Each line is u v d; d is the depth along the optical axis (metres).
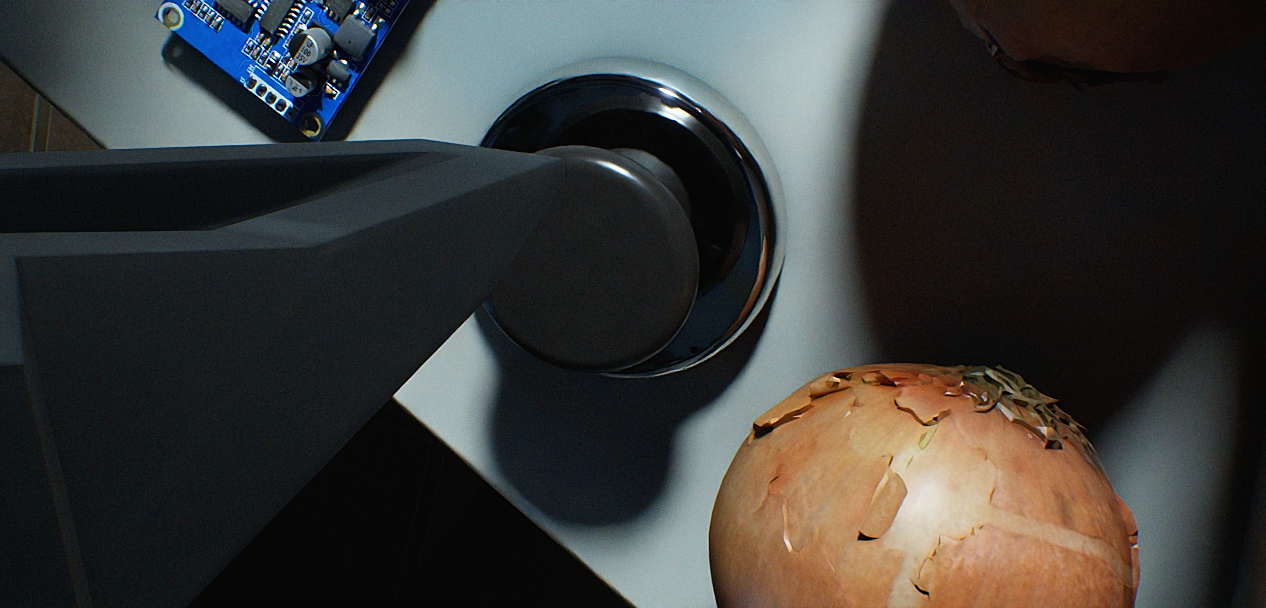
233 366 0.074
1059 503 0.319
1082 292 0.361
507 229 0.106
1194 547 0.372
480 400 0.407
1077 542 0.319
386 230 0.088
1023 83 0.352
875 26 0.356
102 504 0.065
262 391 0.076
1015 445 0.323
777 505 0.325
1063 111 0.351
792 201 0.372
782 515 0.323
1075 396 0.369
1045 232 0.360
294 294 0.079
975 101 0.355
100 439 0.064
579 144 0.369
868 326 0.376
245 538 0.076
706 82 0.369
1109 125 0.350
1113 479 0.372
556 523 0.411
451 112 0.386
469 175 0.105
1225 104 0.342
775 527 0.324
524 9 0.375
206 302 0.071
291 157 0.107
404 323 0.091
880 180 0.365
